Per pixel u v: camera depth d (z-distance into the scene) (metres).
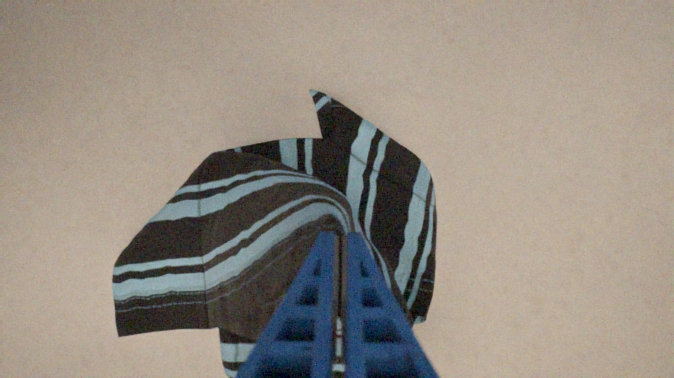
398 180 0.275
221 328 0.263
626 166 0.297
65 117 0.290
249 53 0.302
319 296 0.105
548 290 0.282
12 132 0.287
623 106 0.305
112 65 0.297
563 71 0.307
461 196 0.290
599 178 0.295
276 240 0.188
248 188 0.242
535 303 0.280
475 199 0.290
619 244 0.288
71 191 0.282
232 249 0.231
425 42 0.307
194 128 0.292
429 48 0.307
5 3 0.302
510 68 0.306
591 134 0.300
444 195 0.290
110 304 0.271
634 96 0.306
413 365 0.090
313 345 0.093
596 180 0.295
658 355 0.277
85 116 0.290
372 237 0.279
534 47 0.310
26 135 0.287
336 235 0.129
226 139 0.291
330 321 0.099
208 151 0.289
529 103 0.303
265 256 0.195
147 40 0.301
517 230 0.288
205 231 0.263
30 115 0.289
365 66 0.303
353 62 0.303
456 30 0.310
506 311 0.279
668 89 0.308
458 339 0.275
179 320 0.266
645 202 0.294
